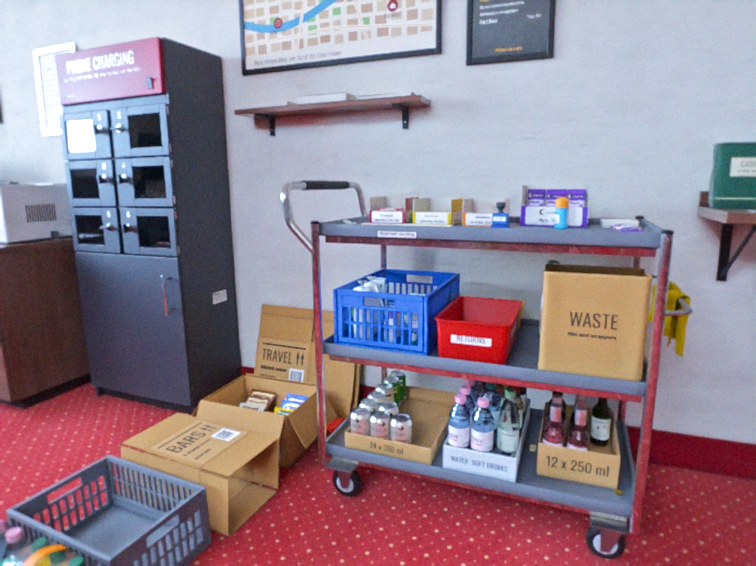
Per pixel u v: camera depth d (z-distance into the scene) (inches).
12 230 82.69
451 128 70.04
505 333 50.77
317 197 80.09
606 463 51.38
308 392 76.40
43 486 62.65
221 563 49.97
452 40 67.79
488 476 54.10
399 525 55.77
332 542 53.09
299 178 80.72
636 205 62.90
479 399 54.27
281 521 56.50
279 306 86.38
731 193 54.08
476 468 54.45
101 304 84.30
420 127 71.69
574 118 63.81
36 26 97.44
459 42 67.49
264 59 78.95
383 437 58.81
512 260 70.15
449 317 58.27
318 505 59.40
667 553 50.57
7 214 81.74
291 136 79.89
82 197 84.81
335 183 65.40
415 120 71.78
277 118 80.27
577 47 62.16
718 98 57.46
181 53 73.50
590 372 48.29
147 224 84.31
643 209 62.68
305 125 78.59
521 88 65.58
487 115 67.86
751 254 59.02
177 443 59.88
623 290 45.98
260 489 62.35
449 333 53.00
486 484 52.62
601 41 61.02
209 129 80.36
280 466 67.65
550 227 57.71
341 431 64.25
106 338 85.39
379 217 64.13
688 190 60.38
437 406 71.55
